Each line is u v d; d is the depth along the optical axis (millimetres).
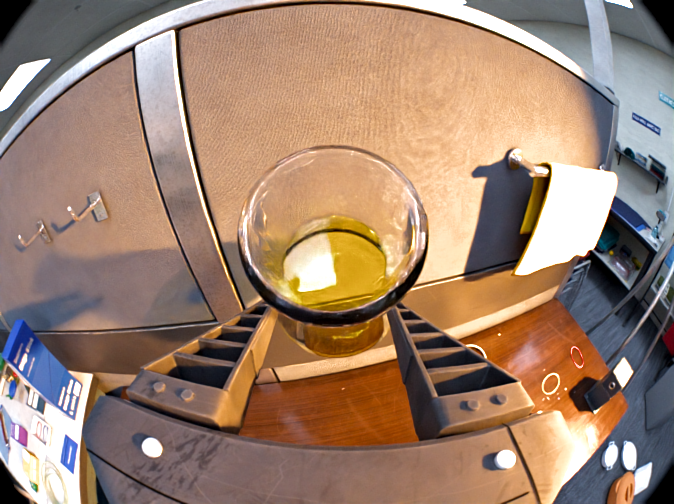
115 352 386
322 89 231
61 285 271
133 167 224
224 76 200
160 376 67
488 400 63
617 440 502
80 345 357
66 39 636
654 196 961
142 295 327
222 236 305
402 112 259
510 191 353
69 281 273
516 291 529
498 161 317
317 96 234
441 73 235
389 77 233
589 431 276
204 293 346
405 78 235
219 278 336
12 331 188
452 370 81
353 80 230
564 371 435
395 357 563
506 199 361
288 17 176
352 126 260
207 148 240
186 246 297
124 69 155
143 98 183
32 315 277
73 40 760
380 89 240
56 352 355
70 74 118
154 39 147
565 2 705
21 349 191
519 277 497
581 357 447
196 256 309
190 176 250
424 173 310
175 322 371
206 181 261
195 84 196
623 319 1212
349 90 236
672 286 764
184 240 292
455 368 82
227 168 259
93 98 157
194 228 286
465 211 358
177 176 245
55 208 205
